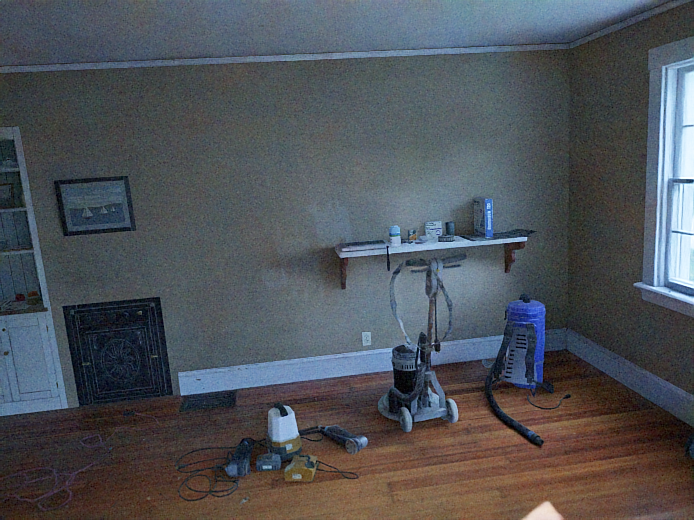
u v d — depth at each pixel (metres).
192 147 3.852
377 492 2.765
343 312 4.229
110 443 3.465
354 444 3.112
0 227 4.101
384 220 4.148
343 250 3.811
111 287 3.940
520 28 3.536
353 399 3.865
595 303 4.099
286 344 4.207
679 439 3.065
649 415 3.356
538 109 4.172
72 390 4.029
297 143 3.953
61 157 3.739
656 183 3.303
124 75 3.706
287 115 3.909
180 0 2.490
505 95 4.116
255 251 4.046
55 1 2.387
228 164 3.908
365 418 3.568
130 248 3.911
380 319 4.284
